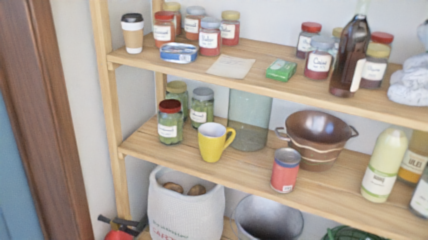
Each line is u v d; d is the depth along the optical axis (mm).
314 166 1102
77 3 989
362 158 1209
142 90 1414
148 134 1298
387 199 1042
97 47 1048
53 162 1088
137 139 1262
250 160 1179
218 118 1404
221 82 933
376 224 958
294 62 971
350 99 853
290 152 1042
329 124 1188
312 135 1224
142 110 1451
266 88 890
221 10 1223
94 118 1177
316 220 1473
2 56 956
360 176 1127
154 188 1323
